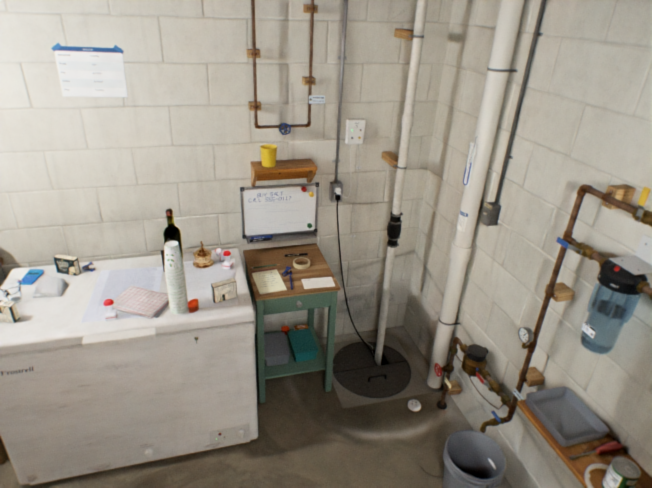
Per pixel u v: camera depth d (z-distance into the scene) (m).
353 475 2.330
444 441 2.526
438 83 2.606
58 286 2.139
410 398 2.787
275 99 2.419
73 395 2.034
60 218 2.419
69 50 2.090
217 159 2.485
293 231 2.789
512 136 2.039
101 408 2.105
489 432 2.445
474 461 2.318
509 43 1.945
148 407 2.171
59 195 2.366
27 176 2.287
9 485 2.231
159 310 2.041
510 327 2.195
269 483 2.278
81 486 2.236
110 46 2.124
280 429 2.559
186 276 2.306
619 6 1.512
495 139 2.178
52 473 2.205
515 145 2.047
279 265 2.623
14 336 1.878
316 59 2.379
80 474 2.253
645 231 1.492
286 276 2.524
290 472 2.333
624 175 1.546
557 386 1.933
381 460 2.410
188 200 2.549
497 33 1.952
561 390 1.841
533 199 1.969
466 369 2.344
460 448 2.305
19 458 2.115
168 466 2.341
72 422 2.099
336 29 2.338
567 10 1.713
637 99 1.482
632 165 1.515
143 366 2.058
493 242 2.263
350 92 2.502
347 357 3.084
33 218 2.385
